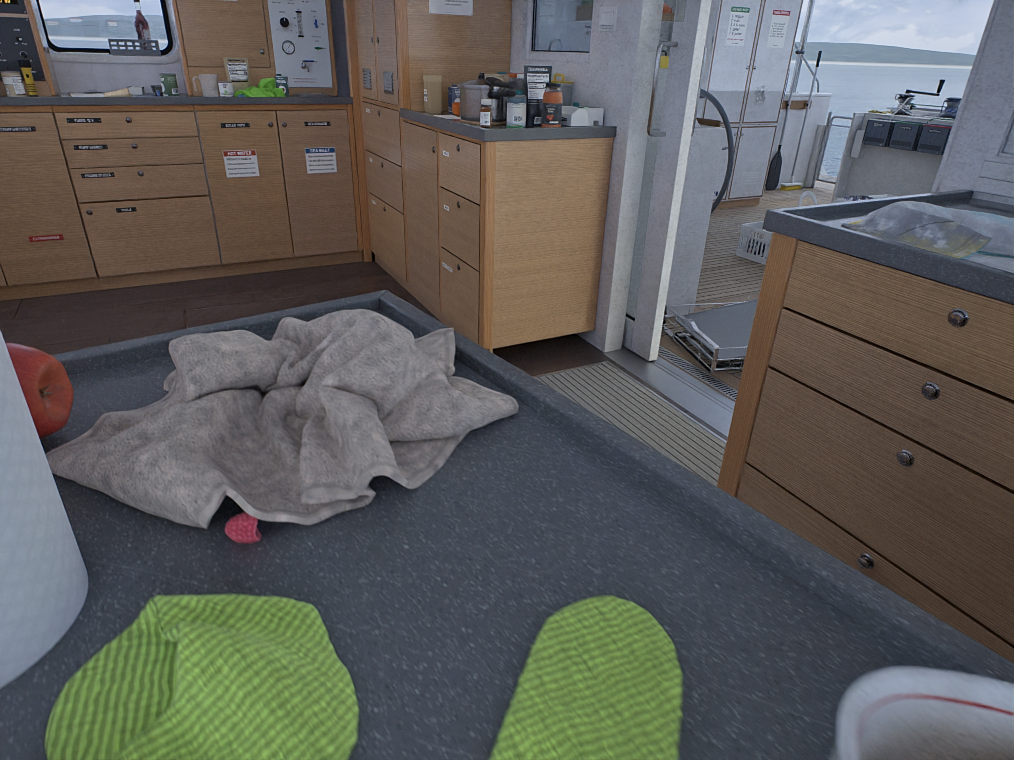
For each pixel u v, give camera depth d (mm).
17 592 286
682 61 2280
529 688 291
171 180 3297
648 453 448
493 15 2985
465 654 312
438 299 3017
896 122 5234
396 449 462
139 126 3139
